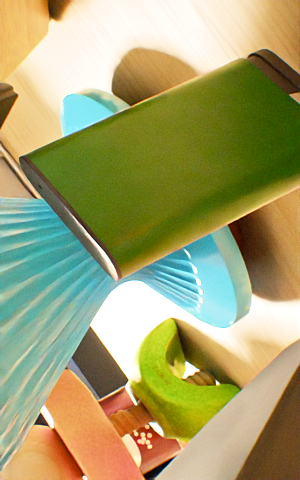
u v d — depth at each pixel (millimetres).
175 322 393
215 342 353
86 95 239
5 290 213
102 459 340
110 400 540
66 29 270
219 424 105
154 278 253
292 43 158
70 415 347
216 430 104
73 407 349
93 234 130
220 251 219
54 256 230
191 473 97
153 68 226
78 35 264
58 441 362
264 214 221
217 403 357
